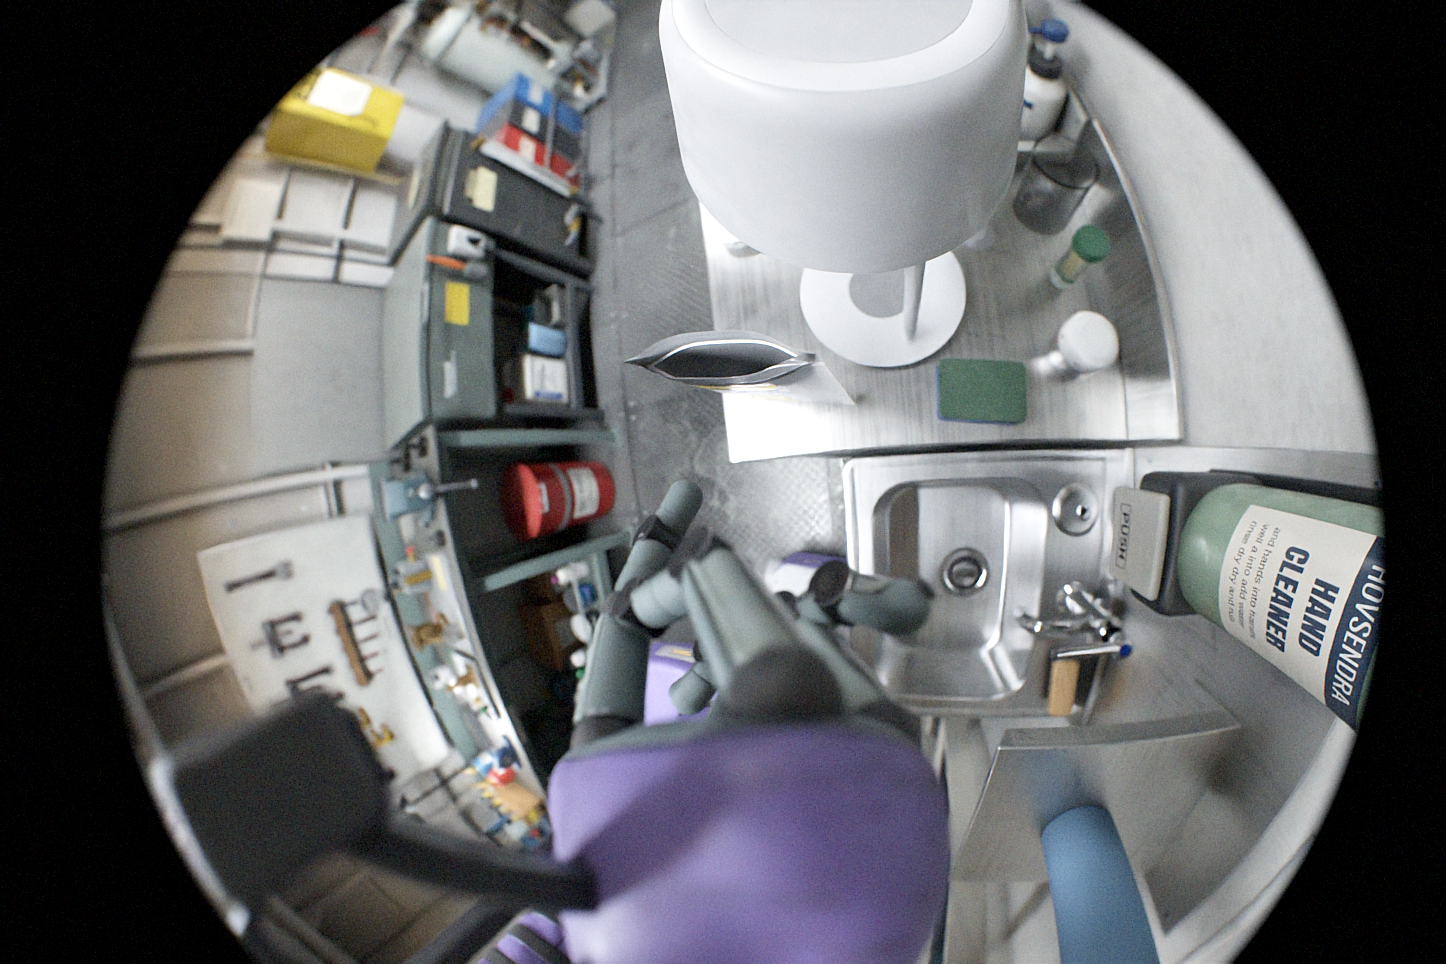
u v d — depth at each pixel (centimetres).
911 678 52.4
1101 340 21.0
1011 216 24.5
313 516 81.4
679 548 10.0
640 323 144.4
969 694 45.5
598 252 143.6
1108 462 30.1
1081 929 8.8
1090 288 23.2
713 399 139.7
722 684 5.8
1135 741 14.1
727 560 8.6
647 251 133.6
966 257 28.5
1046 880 18.2
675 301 135.1
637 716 8.8
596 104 116.9
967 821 38.8
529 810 107.6
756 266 38.4
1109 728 16.3
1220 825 8.1
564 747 145.5
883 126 6.3
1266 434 8.6
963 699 45.3
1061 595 36.1
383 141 49.0
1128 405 24.5
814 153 8.1
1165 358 17.0
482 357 99.8
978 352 31.3
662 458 156.2
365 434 96.6
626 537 170.9
